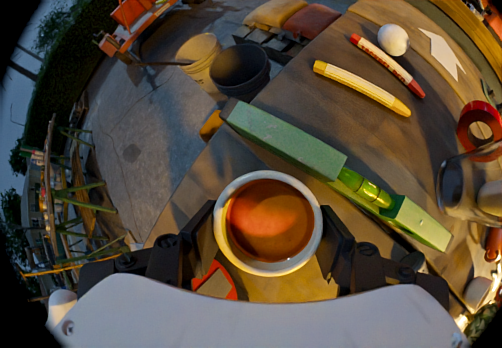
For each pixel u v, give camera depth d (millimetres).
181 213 146
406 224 74
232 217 93
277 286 121
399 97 125
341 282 54
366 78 134
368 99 131
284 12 763
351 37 133
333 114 135
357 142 128
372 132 127
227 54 740
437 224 67
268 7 784
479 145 70
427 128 115
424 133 115
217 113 917
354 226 119
